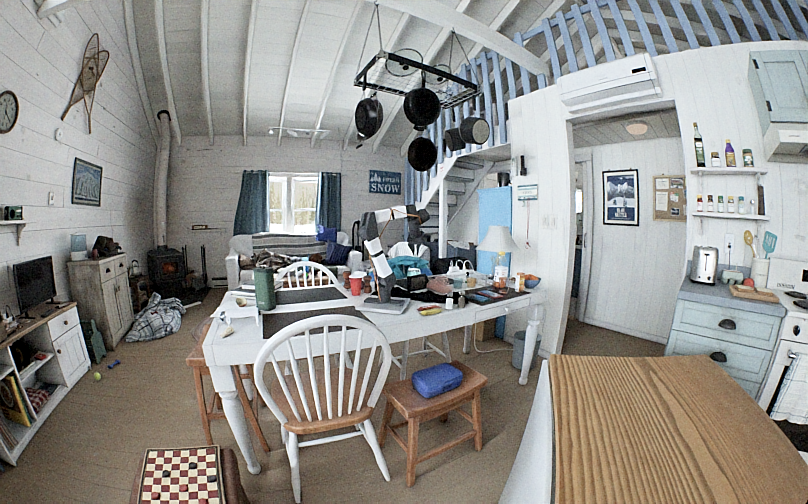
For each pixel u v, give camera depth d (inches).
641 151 79.61
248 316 43.03
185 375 62.08
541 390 24.25
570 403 18.15
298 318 44.52
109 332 60.47
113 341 61.34
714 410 9.23
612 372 21.14
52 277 38.25
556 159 76.73
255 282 47.12
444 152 205.43
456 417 56.52
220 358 31.44
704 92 29.60
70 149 48.46
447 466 40.97
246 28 97.61
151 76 95.98
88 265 55.83
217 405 51.26
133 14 57.88
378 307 50.34
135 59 77.92
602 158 97.50
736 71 18.60
